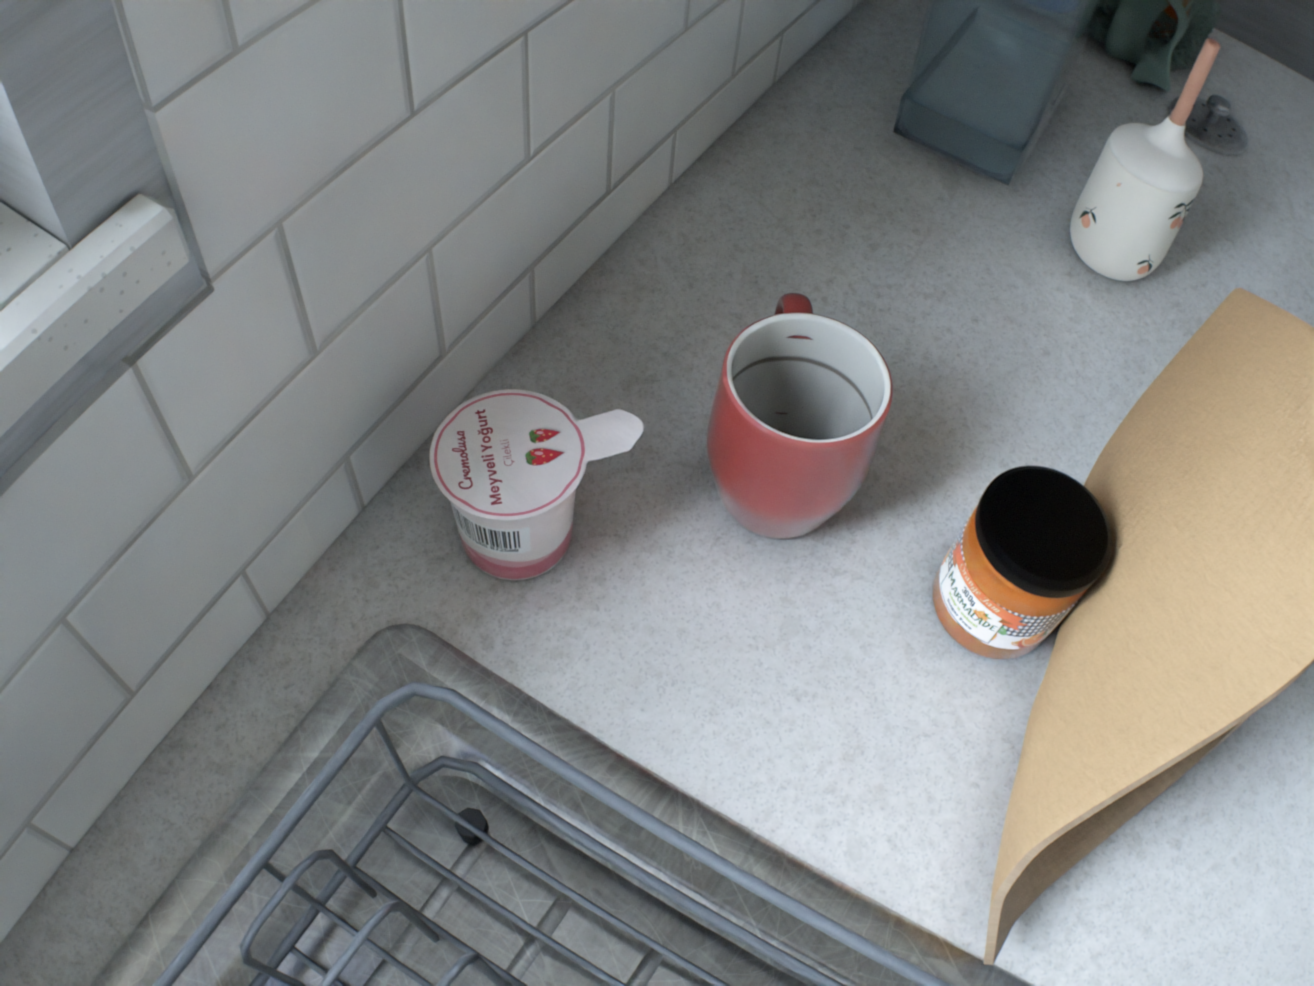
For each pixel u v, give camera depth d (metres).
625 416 0.462
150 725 0.424
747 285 0.616
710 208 0.652
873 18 0.804
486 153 0.452
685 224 0.642
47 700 0.350
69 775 0.382
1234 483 0.401
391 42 0.353
